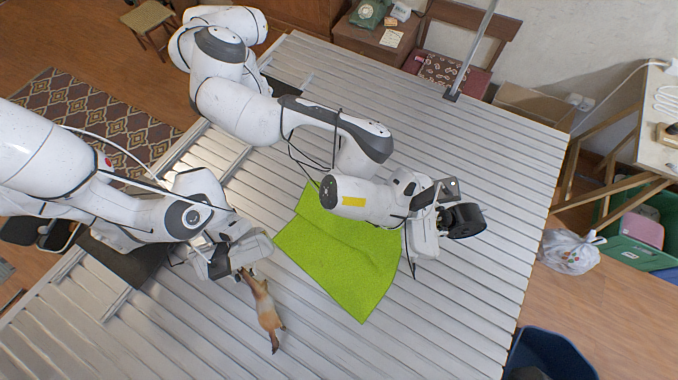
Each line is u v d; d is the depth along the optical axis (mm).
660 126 1200
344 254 943
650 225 1626
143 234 612
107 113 2289
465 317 855
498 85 1925
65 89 2412
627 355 1505
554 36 1546
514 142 1125
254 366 810
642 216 1713
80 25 2792
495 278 914
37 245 1561
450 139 1137
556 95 1789
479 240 969
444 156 1103
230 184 1067
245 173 1086
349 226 985
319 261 935
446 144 1127
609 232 1618
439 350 820
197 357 823
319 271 921
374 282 903
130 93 2387
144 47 2589
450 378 789
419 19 1756
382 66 1322
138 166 2067
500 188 1039
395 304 886
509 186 1042
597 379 1123
